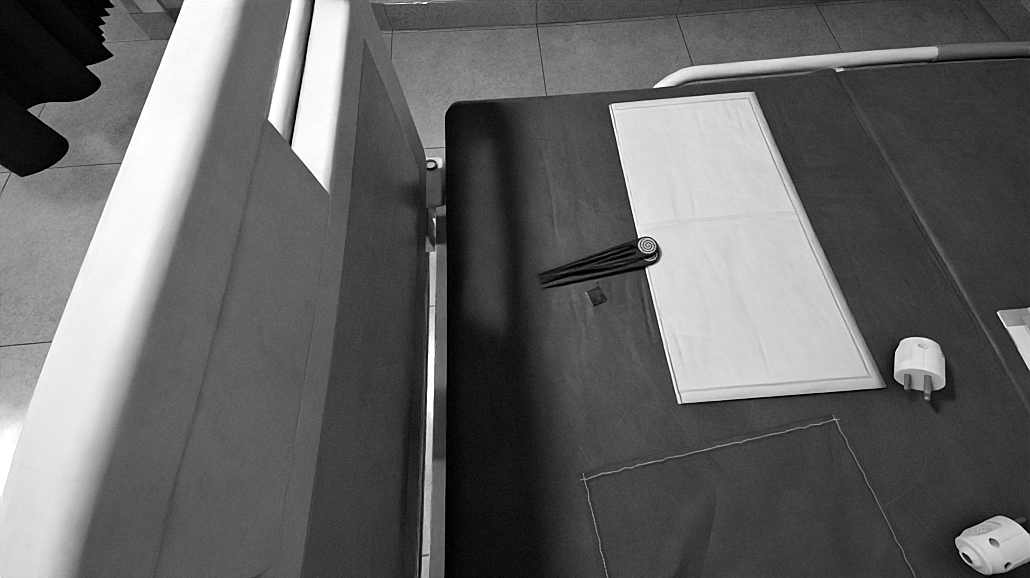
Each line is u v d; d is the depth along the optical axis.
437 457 0.568
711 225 0.525
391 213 0.481
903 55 0.719
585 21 1.669
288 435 0.248
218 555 0.190
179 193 0.189
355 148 0.389
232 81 0.227
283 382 0.246
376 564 0.365
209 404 0.190
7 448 0.993
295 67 0.375
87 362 0.155
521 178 0.558
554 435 0.421
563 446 0.417
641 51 1.601
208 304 0.194
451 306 0.485
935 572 0.381
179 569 0.169
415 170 0.626
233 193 0.217
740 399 0.440
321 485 0.280
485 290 0.487
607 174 0.562
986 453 0.423
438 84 1.514
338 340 0.317
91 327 0.161
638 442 0.420
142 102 1.446
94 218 1.254
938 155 0.580
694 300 0.481
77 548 0.135
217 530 0.190
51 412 0.148
